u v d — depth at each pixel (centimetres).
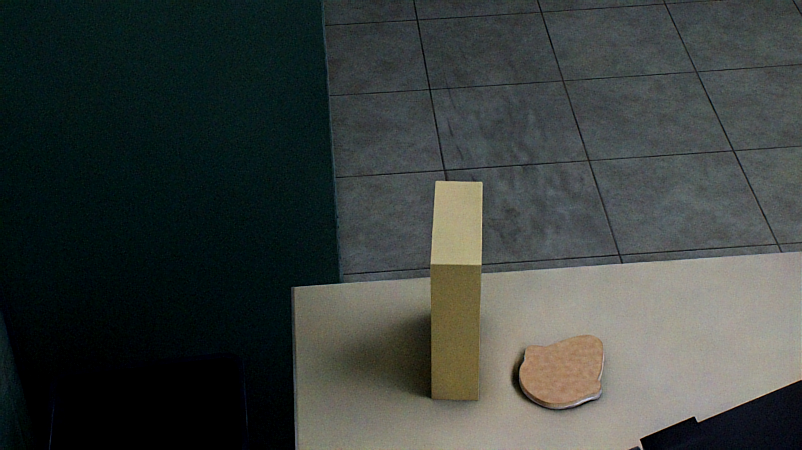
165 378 179.0
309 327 136.0
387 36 321.1
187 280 179.8
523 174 278.0
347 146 286.6
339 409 127.3
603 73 307.1
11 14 153.0
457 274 118.0
